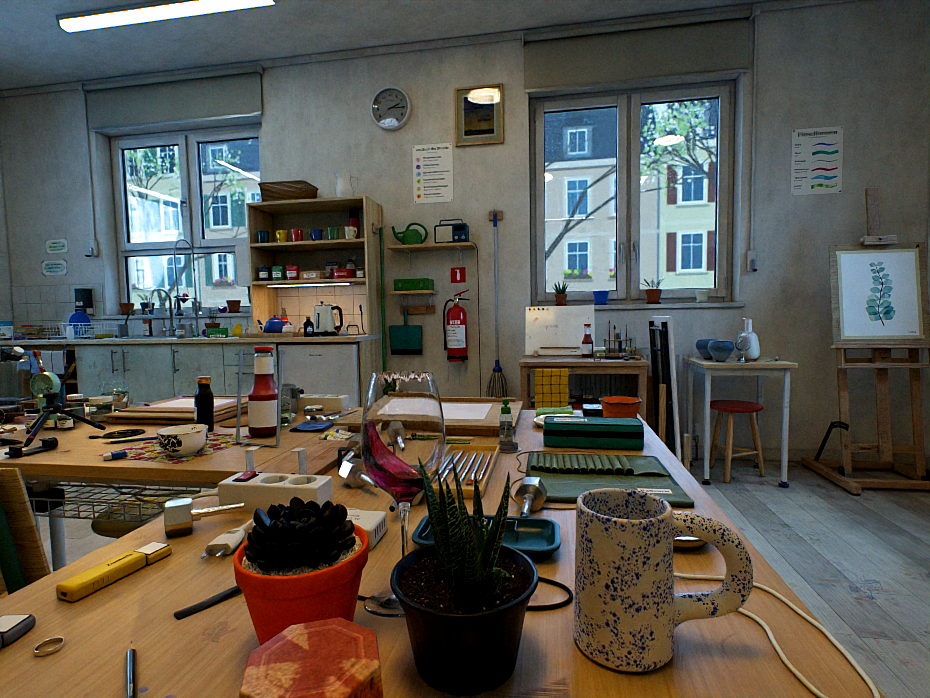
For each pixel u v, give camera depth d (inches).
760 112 128.15
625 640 15.19
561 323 132.66
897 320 112.75
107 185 165.89
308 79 147.96
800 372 130.90
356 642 11.35
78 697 14.75
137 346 139.22
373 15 128.38
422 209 144.91
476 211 142.30
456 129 140.76
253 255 142.36
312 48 143.50
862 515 96.93
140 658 16.41
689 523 15.84
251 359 133.54
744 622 17.72
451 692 14.54
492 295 143.22
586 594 15.91
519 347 142.96
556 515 27.46
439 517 16.89
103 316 164.82
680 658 15.94
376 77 144.46
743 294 131.90
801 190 127.77
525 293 141.59
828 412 130.44
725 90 133.29
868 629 62.45
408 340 145.98
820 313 129.10
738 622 17.72
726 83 134.00
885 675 54.57
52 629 18.06
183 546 24.52
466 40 138.63
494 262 139.97
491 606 14.45
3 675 15.74
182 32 134.35
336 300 151.09
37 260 168.57
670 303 140.36
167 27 131.94
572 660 15.94
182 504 25.83
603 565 15.39
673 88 136.29
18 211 168.47
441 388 147.75
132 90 157.18
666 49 130.16
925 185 123.10
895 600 68.54
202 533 25.98
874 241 113.41
